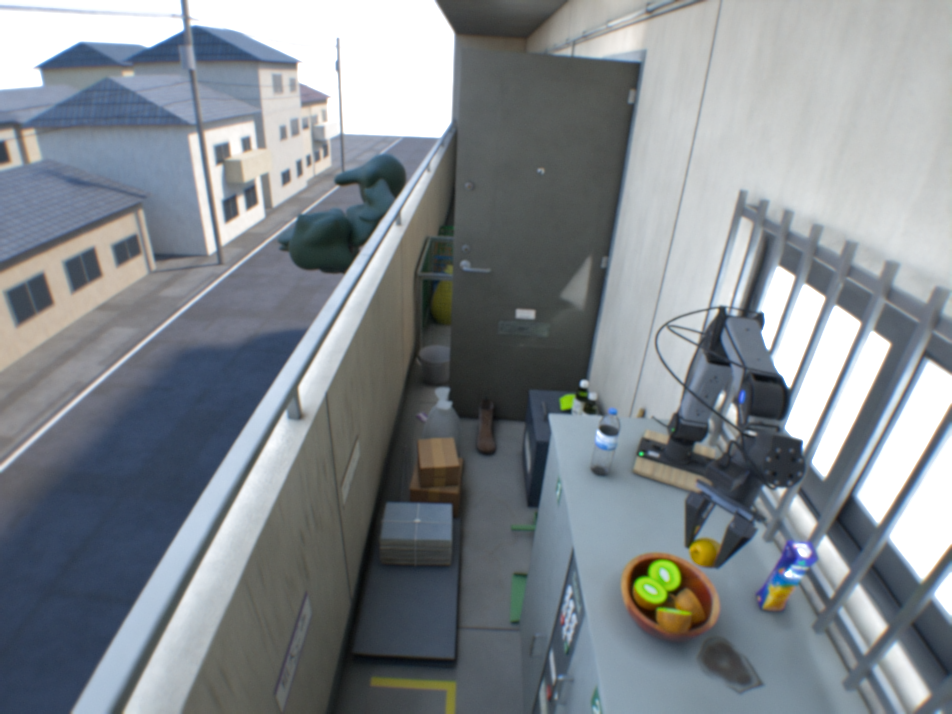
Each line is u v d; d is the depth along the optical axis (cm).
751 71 123.3
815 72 97.7
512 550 223.8
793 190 106.0
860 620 79.2
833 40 91.6
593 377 276.5
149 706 66.0
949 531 70.9
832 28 91.7
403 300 292.8
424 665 175.5
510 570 214.4
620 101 221.3
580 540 103.0
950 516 71.1
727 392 120.2
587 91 220.0
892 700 65.6
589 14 322.0
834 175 92.6
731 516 110.2
